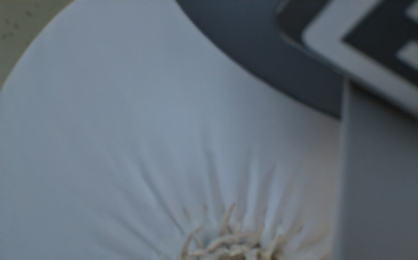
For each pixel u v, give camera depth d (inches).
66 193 3.76
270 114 3.51
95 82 3.85
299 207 3.37
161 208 3.46
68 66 4.02
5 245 4.16
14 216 4.05
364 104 2.16
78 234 3.69
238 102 3.54
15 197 4.04
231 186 3.39
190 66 3.67
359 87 2.19
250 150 3.44
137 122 3.62
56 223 3.79
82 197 3.69
